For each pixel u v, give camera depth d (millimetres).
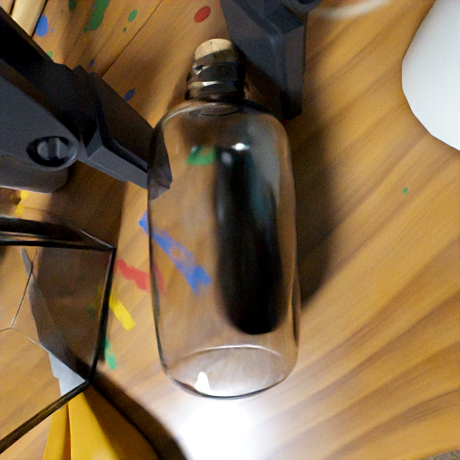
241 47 65
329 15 81
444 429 63
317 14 82
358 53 77
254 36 51
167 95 103
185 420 91
